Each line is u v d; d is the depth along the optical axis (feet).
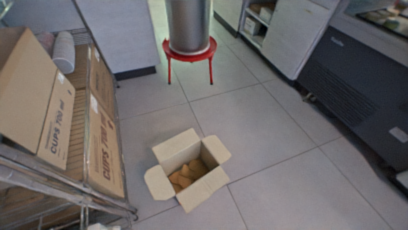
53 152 1.695
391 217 3.267
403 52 2.884
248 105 4.980
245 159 3.919
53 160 1.665
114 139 3.343
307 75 4.808
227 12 7.436
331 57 4.065
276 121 4.642
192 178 3.392
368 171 3.831
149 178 2.730
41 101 1.727
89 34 3.693
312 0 3.949
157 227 3.050
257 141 4.229
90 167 2.021
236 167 3.793
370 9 4.098
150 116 4.613
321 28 4.000
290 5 4.515
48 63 2.036
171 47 4.579
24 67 1.599
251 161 3.893
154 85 5.392
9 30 1.832
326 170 3.815
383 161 3.996
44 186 1.223
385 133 3.495
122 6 3.987
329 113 4.884
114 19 4.127
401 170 3.428
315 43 4.309
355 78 3.719
